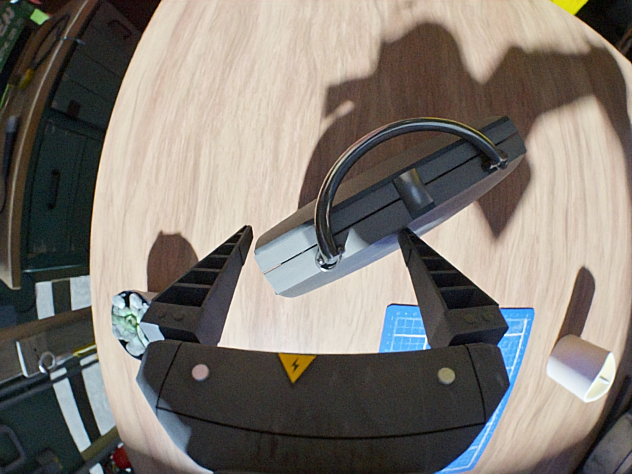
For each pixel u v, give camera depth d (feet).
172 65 1.020
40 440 1.421
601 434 0.700
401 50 0.920
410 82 0.919
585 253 0.833
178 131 1.009
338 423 0.185
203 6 1.011
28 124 1.072
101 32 1.513
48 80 1.115
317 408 0.198
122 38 1.846
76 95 1.572
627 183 0.775
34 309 2.069
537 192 0.867
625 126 0.757
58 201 1.717
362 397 0.206
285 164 0.965
